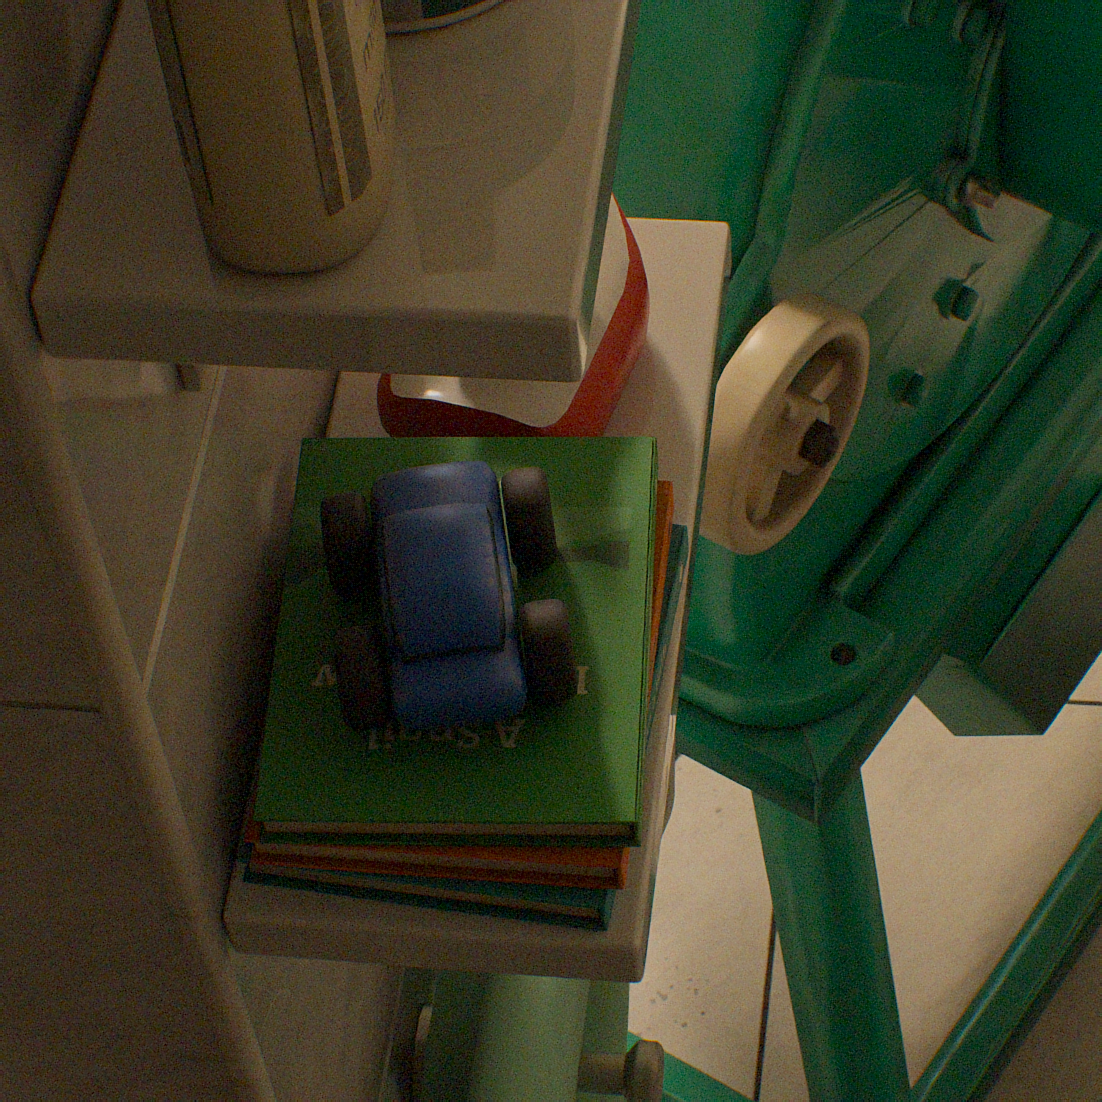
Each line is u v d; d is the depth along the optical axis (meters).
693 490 0.798
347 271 0.553
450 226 0.558
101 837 0.692
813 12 1.361
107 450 0.615
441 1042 0.977
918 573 1.743
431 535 0.707
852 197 1.441
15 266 0.549
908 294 1.547
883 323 1.542
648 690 0.742
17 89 0.543
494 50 0.584
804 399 1.409
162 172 0.571
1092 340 1.836
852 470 1.624
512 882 0.719
